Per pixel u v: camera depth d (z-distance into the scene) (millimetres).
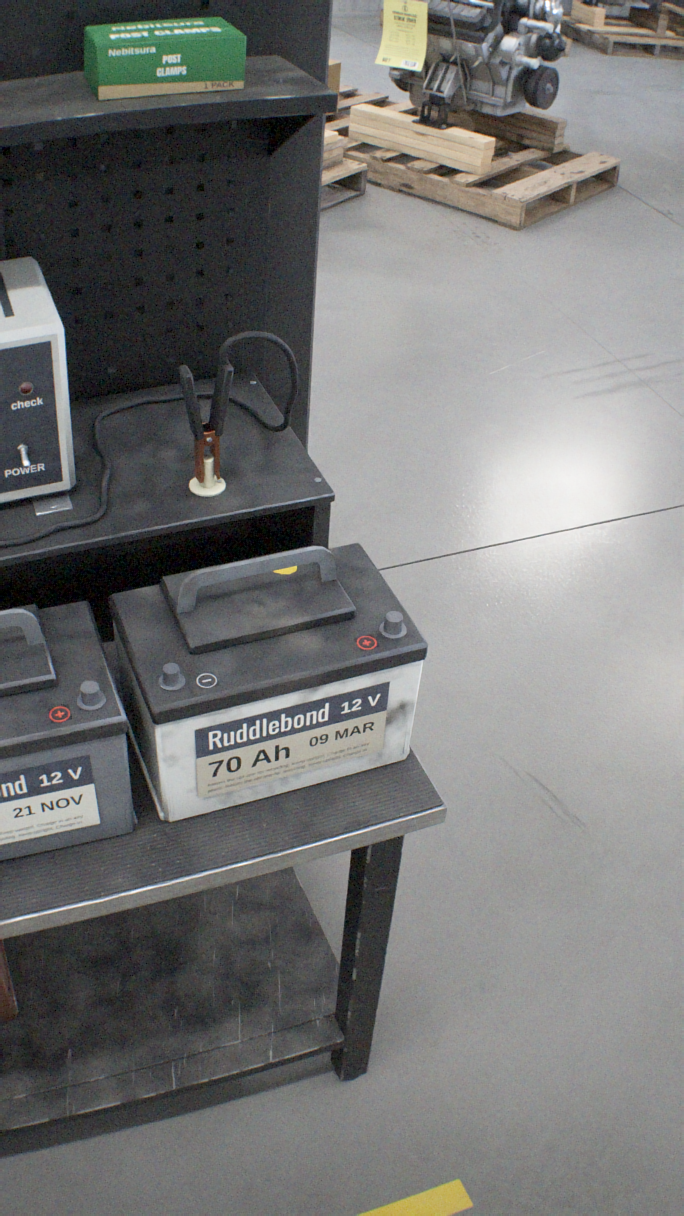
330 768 1180
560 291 3895
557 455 3040
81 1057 1456
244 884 1722
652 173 5145
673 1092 1622
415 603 2523
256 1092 1599
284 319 1476
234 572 1102
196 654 1083
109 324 1343
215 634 1086
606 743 2225
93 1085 1424
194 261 1336
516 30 4344
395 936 1847
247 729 1089
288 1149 1526
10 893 1048
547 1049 1685
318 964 1616
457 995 1761
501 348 3508
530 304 3786
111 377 1389
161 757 1069
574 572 2647
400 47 4281
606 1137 1559
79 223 1245
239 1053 1488
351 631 1123
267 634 1103
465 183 4358
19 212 1206
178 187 1267
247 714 1077
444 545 2694
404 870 1957
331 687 1101
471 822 2051
